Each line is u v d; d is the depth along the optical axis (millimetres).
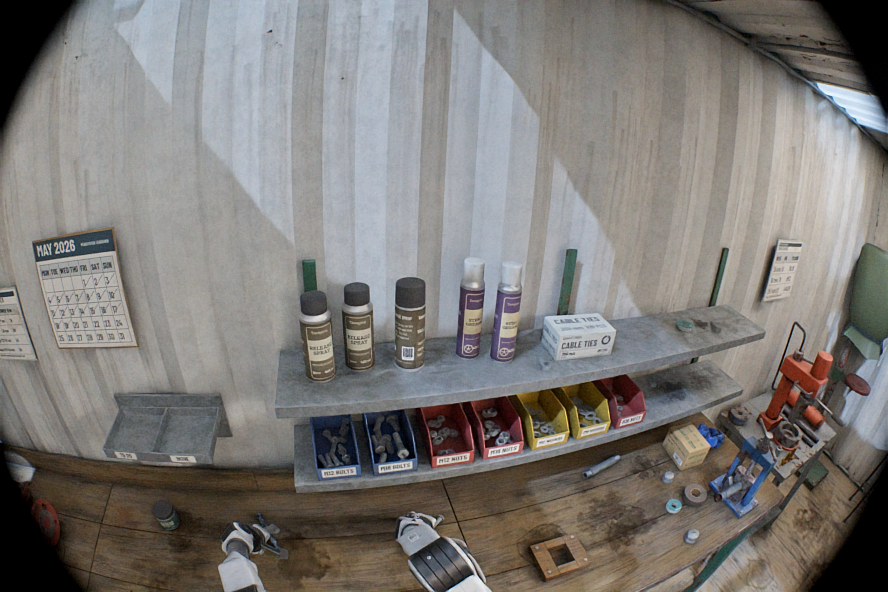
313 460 979
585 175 1060
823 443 1356
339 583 885
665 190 1136
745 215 1300
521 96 914
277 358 1017
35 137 615
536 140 966
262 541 835
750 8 709
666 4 908
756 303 1522
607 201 1081
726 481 1113
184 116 745
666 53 975
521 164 982
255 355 1030
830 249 1569
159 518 882
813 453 1315
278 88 774
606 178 1053
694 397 1250
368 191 936
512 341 982
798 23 641
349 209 955
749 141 1175
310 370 877
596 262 1148
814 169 1339
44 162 655
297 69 772
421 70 837
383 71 825
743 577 1463
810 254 1503
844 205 1529
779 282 1466
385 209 945
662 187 1135
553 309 1212
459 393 898
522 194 1013
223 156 826
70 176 679
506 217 1026
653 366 1043
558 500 1192
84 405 921
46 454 883
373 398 858
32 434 862
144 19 608
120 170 752
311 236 942
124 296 833
